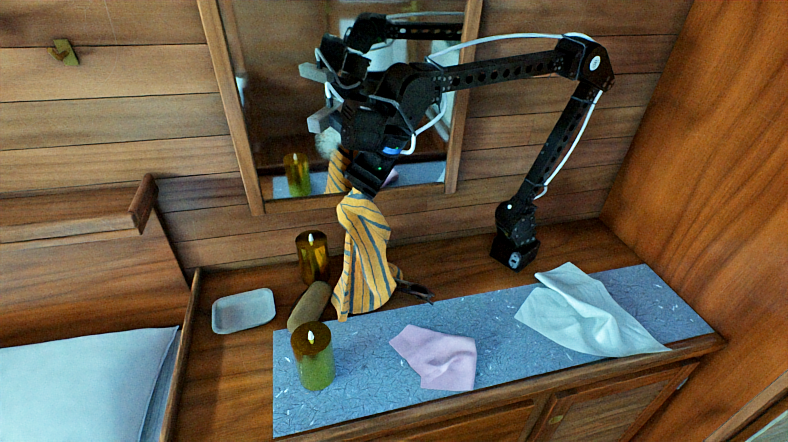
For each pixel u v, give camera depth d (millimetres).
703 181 925
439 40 792
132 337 933
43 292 902
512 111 953
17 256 833
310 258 931
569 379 801
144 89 720
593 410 971
